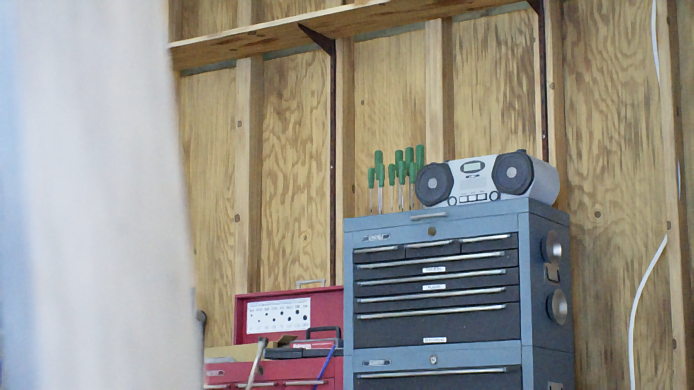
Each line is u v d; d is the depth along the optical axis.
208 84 5.269
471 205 4.021
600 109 4.363
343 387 4.192
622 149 4.299
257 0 5.148
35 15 0.499
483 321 3.933
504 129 4.538
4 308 0.466
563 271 4.090
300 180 4.952
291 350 4.302
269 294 4.743
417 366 4.024
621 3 4.389
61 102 0.498
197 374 0.523
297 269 4.890
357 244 4.212
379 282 4.111
